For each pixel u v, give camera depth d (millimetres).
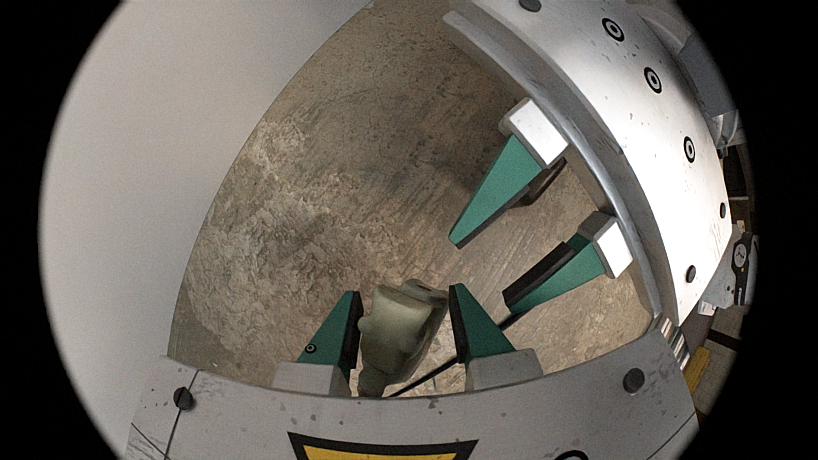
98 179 80
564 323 237
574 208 234
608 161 54
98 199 86
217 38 120
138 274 166
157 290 207
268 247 248
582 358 237
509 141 66
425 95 238
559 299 237
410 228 242
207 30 105
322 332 77
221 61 142
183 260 242
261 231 248
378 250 243
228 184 248
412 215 241
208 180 223
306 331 248
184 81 121
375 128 241
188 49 103
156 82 95
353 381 248
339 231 244
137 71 70
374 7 237
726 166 390
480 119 236
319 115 242
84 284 79
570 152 66
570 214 235
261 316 250
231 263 250
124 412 122
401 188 241
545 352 239
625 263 62
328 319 82
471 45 64
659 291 58
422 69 237
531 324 239
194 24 89
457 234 76
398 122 240
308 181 244
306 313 248
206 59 127
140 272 168
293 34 190
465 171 238
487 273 240
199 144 182
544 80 55
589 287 235
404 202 241
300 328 248
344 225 244
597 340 235
